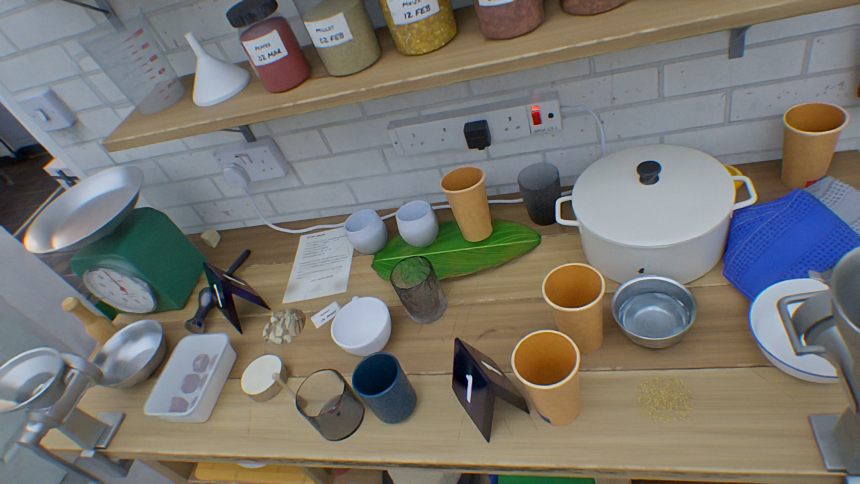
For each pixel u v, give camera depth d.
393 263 1.121
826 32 0.843
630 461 0.716
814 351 0.596
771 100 0.938
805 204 0.808
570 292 0.848
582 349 0.837
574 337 0.813
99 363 1.116
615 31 0.689
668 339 0.771
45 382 0.957
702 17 0.650
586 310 0.758
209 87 0.915
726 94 0.943
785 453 0.668
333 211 1.309
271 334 1.079
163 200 1.374
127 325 1.250
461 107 1.043
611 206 0.876
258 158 1.174
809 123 0.923
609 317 0.882
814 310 0.594
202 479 1.315
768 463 0.666
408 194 1.231
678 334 0.760
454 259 1.070
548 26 0.755
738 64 0.901
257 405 0.970
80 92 1.158
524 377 0.761
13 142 4.657
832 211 0.815
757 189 0.978
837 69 0.882
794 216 0.808
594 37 0.694
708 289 0.864
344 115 1.098
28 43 1.085
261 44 0.806
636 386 0.786
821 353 0.596
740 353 0.775
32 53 1.102
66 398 0.940
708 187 0.847
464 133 1.013
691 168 0.881
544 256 1.017
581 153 1.079
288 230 1.311
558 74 0.963
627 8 0.723
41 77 1.144
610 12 0.729
